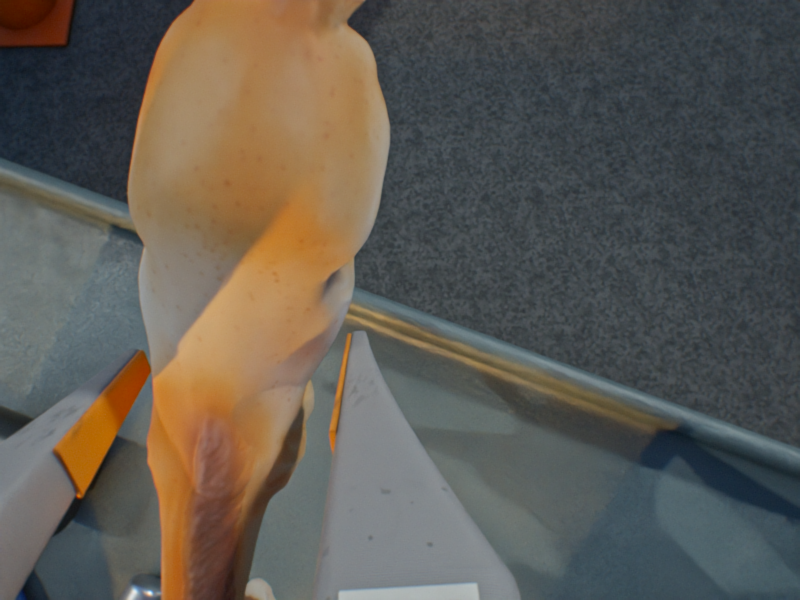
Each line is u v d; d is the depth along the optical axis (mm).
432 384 279
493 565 69
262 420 123
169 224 98
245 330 111
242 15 94
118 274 298
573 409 274
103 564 271
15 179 291
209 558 115
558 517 265
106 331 293
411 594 66
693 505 263
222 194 94
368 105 103
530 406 275
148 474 278
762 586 254
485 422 275
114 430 121
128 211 284
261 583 167
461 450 273
